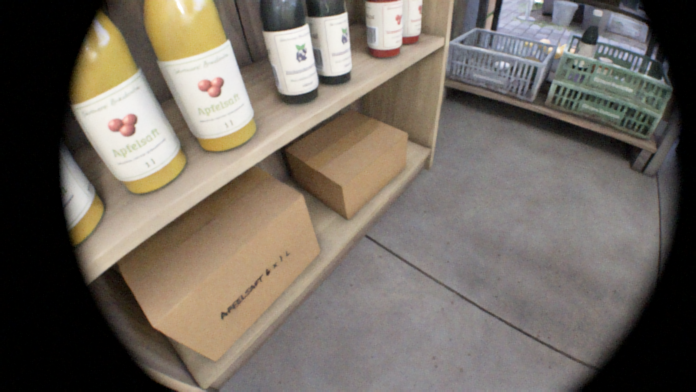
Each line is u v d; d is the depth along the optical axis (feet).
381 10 1.621
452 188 2.930
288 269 1.774
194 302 1.204
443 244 2.421
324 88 1.530
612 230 2.387
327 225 2.236
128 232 0.811
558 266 2.176
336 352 1.795
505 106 4.189
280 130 1.224
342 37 1.382
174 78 0.882
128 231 0.814
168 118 1.373
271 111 1.360
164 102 1.527
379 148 2.301
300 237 1.758
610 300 1.891
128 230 0.817
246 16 1.751
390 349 1.799
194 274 1.244
